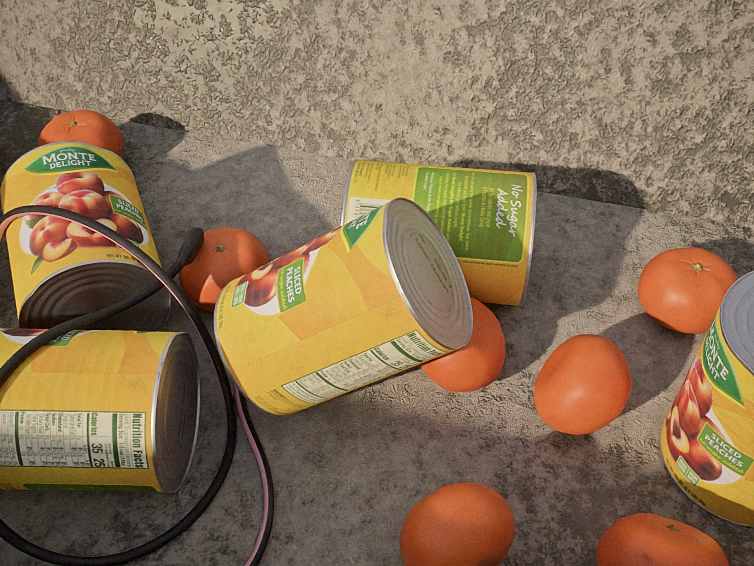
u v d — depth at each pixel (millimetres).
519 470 403
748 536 380
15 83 602
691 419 369
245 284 389
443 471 403
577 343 397
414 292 349
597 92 503
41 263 402
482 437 415
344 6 520
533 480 399
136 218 444
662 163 511
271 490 392
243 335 376
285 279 371
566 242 506
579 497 393
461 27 507
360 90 539
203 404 431
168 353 366
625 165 517
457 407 427
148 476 356
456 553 327
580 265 493
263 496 395
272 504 388
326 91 545
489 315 422
